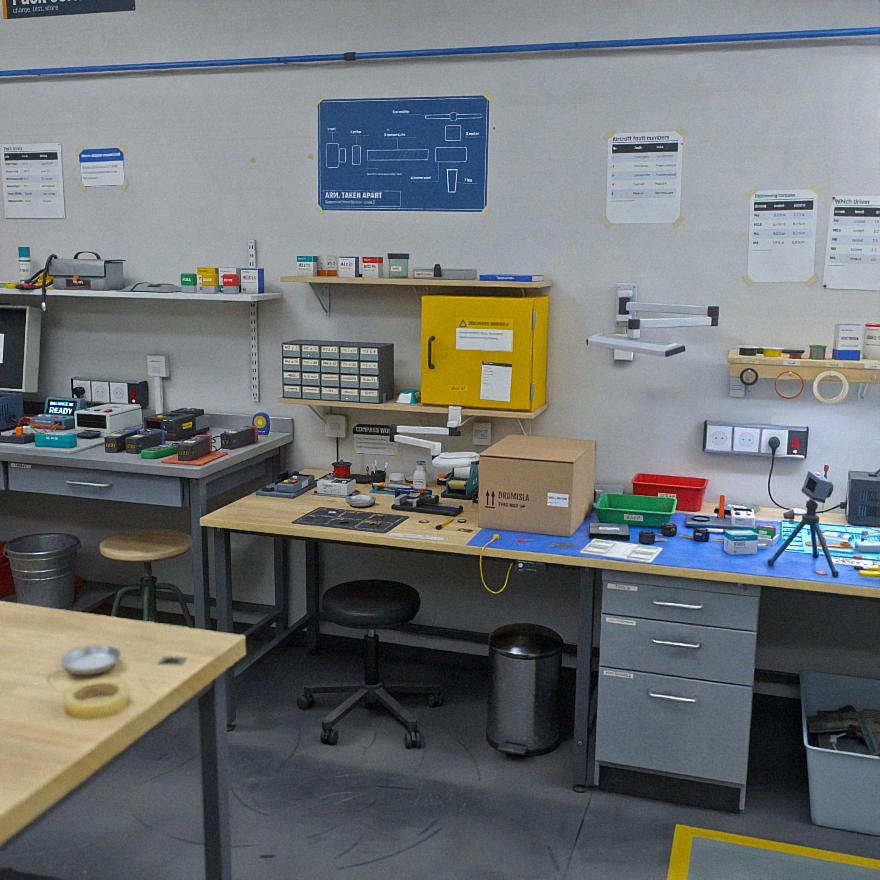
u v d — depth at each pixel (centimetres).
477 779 313.3
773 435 337.9
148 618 365.1
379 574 398.2
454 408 347.6
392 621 330.8
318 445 396.2
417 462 365.7
